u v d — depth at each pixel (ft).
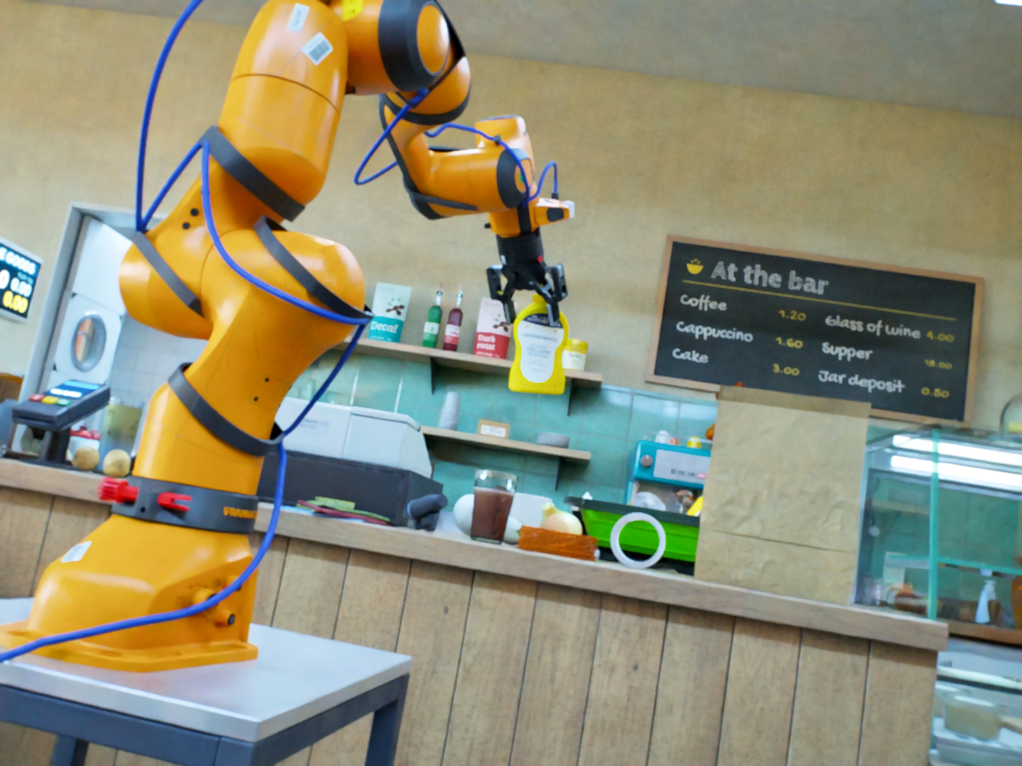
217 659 2.400
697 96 13.067
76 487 4.573
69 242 13.518
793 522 4.693
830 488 4.692
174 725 1.953
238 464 2.601
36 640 2.093
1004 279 12.279
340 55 2.885
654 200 12.838
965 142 12.657
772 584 4.658
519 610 4.404
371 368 12.672
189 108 13.626
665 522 5.530
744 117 12.958
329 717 2.350
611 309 12.604
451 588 4.447
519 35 12.737
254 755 1.905
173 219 2.718
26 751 4.456
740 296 12.429
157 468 2.531
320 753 4.354
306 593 4.494
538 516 5.785
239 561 2.576
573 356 11.941
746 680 4.272
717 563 4.737
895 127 12.769
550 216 4.700
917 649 4.239
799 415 4.802
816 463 4.732
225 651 2.443
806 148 12.810
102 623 2.207
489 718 4.325
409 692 4.375
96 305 14.217
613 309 12.602
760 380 12.206
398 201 13.117
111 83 13.798
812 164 12.762
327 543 4.440
